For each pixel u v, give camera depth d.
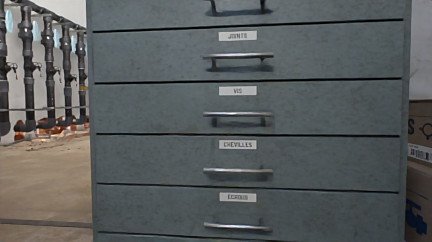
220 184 0.585
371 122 0.540
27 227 1.117
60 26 4.500
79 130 5.039
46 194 1.521
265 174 0.530
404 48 0.540
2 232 1.076
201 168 0.588
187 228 0.600
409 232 0.579
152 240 0.611
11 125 3.524
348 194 0.553
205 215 0.593
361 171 0.548
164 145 0.596
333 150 0.552
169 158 0.596
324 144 0.554
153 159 0.601
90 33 0.619
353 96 0.542
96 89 0.608
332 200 0.558
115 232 0.628
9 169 2.109
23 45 3.501
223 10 0.564
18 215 1.238
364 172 0.547
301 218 0.568
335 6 0.536
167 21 0.580
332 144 0.552
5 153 2.794
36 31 3.523
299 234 0.570
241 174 0.578
